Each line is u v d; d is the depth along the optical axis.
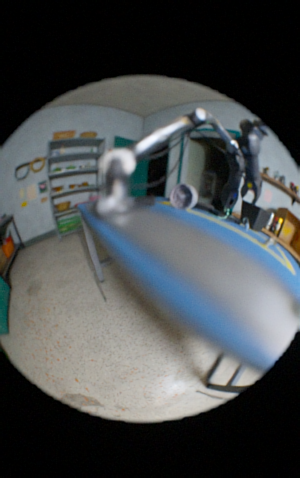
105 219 0.221
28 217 1.052
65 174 1.146
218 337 0.058
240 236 0.260
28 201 0.926
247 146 0.077
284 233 0.419
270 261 0.142
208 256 0.104
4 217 0.506
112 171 0.159
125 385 0.213
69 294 0.727
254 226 0.379
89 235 0.621
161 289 0.109
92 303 0.707
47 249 1.229
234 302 0.054
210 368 0.255
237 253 0.108
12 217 0.733
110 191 0.210
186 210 0.463
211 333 0.065
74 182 1.416
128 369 0.323
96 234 0.312
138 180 2.205
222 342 0.054
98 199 0.202
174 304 0.099
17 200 0.725
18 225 0.925
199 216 0.390
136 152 0.168
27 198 0.884
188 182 1.914
